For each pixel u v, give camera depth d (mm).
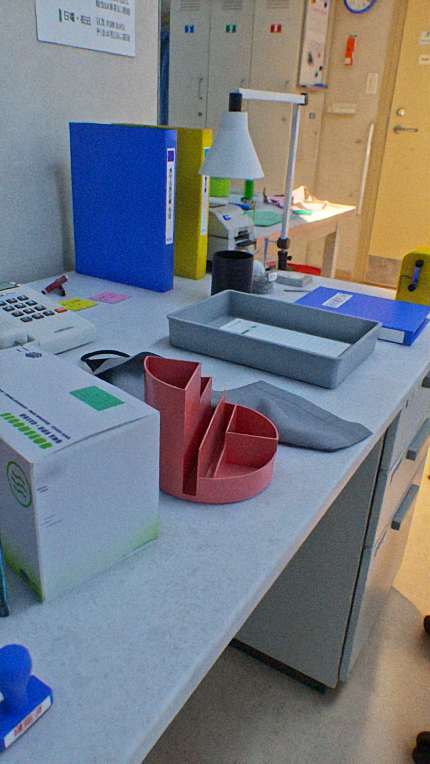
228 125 1054
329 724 1160
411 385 871
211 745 1110
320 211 1944
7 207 1178
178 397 539
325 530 1064
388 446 948
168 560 507
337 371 823
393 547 1265
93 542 472
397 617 1417
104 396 492
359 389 843
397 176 3877
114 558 496
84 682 397
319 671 1188
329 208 1998
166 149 1113
